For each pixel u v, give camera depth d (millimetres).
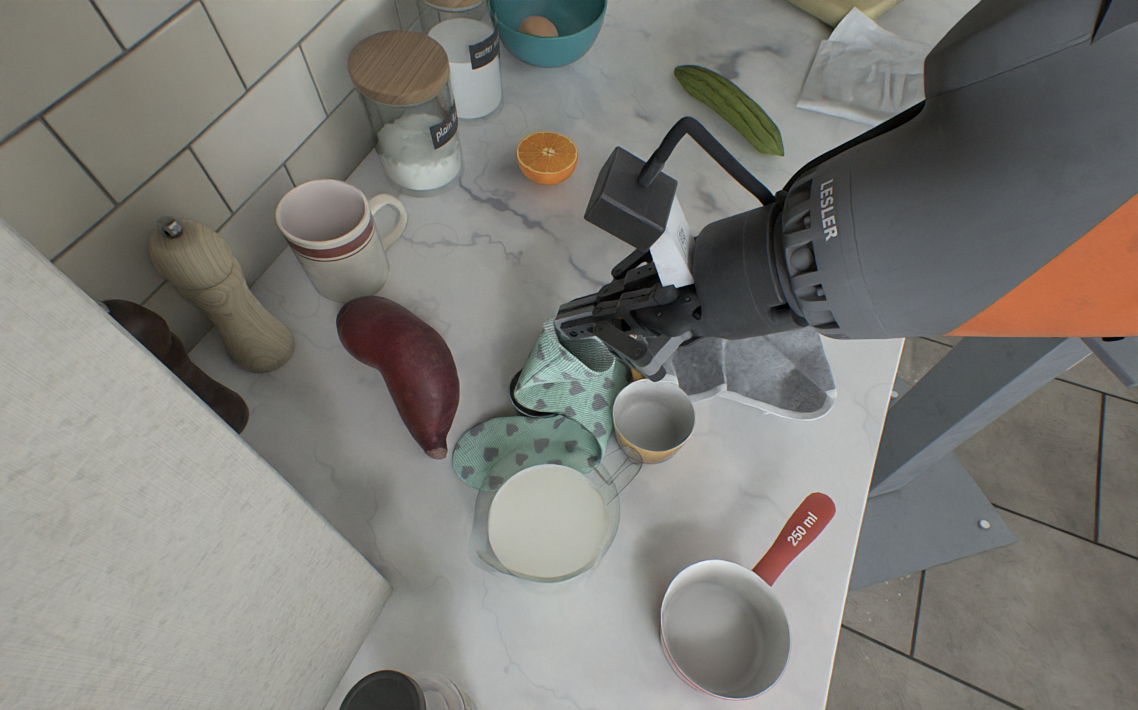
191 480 260
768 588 491
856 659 1371
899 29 911
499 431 589
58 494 211
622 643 517
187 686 316
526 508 496
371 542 552
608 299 455
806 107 827
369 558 546
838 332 350
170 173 551
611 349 442
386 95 637
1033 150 261
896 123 358
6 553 204
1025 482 1572
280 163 655
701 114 830
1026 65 262
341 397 620
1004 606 1434
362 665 507
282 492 322
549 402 582
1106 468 1595
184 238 501
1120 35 247
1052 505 1547
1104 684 1371
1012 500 1549
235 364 636
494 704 495
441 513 565
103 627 251
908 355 1740
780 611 486
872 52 881
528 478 508
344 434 601
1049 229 265
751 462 595
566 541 484
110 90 488
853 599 1428
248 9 567
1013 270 280
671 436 603
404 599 530
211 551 290
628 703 497
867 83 852
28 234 474
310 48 641
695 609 528
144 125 518
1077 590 1456
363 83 641
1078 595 1451
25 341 183
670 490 580
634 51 888
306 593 389
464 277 695
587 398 587
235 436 274
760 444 604
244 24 568
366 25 701
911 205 297
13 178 454
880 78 856
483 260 708
